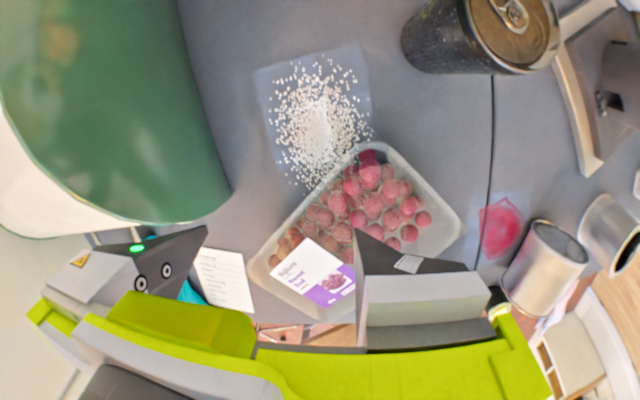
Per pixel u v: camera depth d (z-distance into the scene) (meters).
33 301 0.232
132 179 0.133
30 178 0.083
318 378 0.050
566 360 1.163
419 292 0.061
